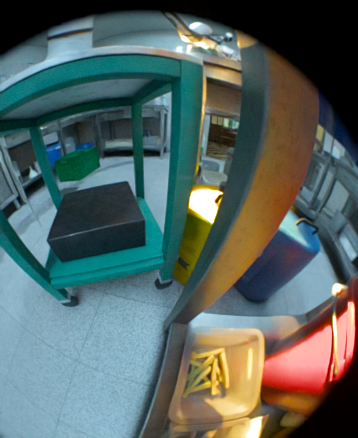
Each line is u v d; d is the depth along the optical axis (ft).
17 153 4.070
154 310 1.654
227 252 0.325
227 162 2.852
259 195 0.196
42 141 1.145
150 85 0.555
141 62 0.226
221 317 0.951
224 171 3.117
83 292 1.832
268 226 0.232
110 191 1.551
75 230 1.107
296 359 0.299
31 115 0.681
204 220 1.058
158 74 0.286
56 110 0.885
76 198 1.503
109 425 0.660
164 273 1.478
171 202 0.870
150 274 2.007
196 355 0.729
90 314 1.623
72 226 1.146
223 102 1.218
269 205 0.200
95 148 4.964
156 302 1.724
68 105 0.852
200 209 1.119
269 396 0.311
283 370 0.347
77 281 1.227
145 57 0.204
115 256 1.332
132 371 1.164
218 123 14.186
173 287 1.854
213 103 1.300
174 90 0.387
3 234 0.644
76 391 0.939
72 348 1.310
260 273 1.282
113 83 0.530
